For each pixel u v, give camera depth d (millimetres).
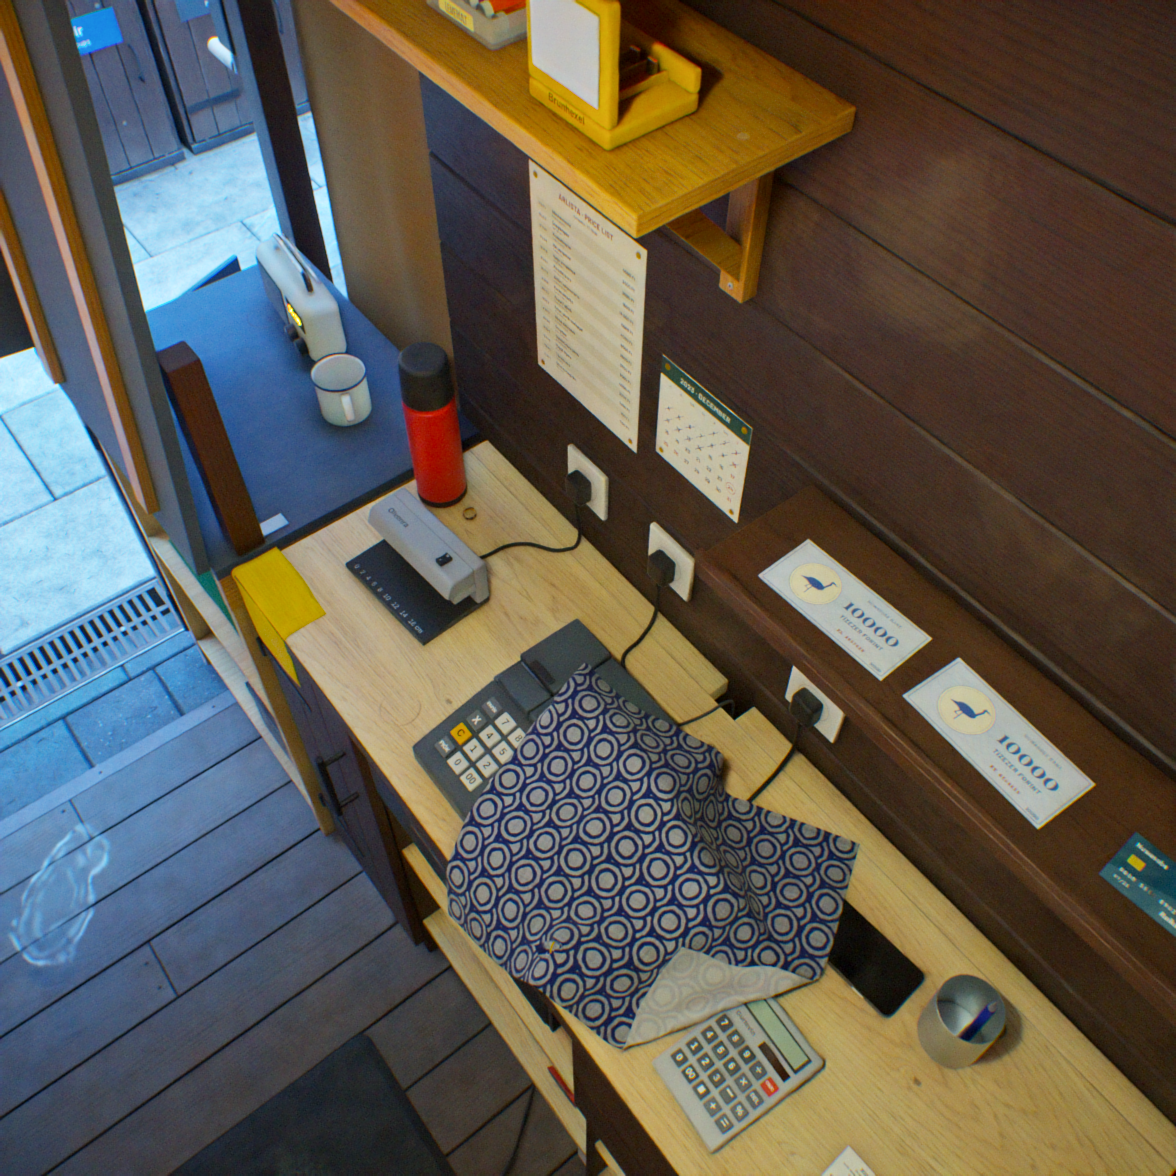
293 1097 2069
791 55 905
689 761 1357
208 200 3730
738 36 942
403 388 1555
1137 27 679
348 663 1559
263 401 1868
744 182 848
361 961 2225
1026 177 787
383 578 1631
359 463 1785
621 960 1261
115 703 2581
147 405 1424
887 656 1031
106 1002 2181
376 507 1610
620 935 1278
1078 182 757
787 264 1030
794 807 1426
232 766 2483
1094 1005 1220
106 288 1332
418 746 1439
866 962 1301
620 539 1601
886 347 979
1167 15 663
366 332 1971
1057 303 817
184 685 2609
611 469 1516
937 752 973
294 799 2434
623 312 1294
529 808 1365
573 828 1331
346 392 1778
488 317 1593
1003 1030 1263
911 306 933
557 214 1306
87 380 1665
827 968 1306
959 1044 1181
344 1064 2102
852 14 838
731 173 832
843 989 1291
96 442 2116
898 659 1029
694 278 1154
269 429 1830
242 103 3866
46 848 2371
